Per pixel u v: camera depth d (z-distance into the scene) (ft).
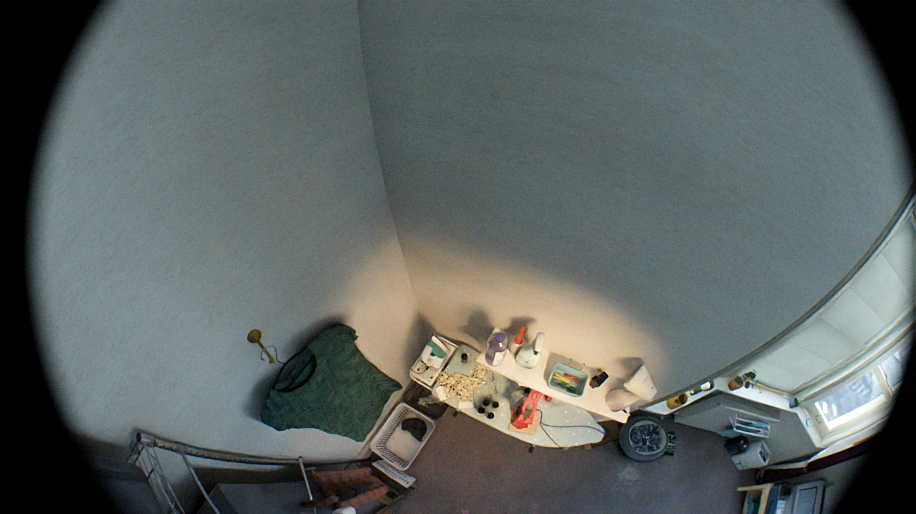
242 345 1.609
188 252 1.047
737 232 1.181
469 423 5.819
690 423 4.616
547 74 1.287
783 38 0.359
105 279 0.457
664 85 0.978
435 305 4.297
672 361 2.306
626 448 4.767
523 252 2.415
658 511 3.379
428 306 4.491
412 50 1.536
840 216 0.530
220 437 1.327
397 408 5.390
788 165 0.724
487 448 5.339
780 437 2.582
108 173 0.396
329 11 1.225
